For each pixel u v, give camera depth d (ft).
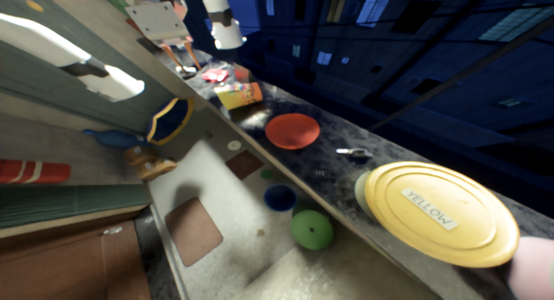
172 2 0.835
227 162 4.010
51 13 2.269
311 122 0.944
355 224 0.612
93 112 3.737
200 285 2.575
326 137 0.895
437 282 0.485
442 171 0.554
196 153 4.399
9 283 1.725
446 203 0.493
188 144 4.669
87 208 2.481
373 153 0.790
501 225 0.441
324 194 0.699
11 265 1.831
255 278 2.531
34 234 2.041
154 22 0.807
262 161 3.918
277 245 2.769
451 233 0.446
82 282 2.139
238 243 2.874
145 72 3.599
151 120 3.064
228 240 2.927
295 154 0.853
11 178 2.017
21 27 0.895
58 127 3.469
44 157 2.714
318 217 2.177
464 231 0.444
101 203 2.685
